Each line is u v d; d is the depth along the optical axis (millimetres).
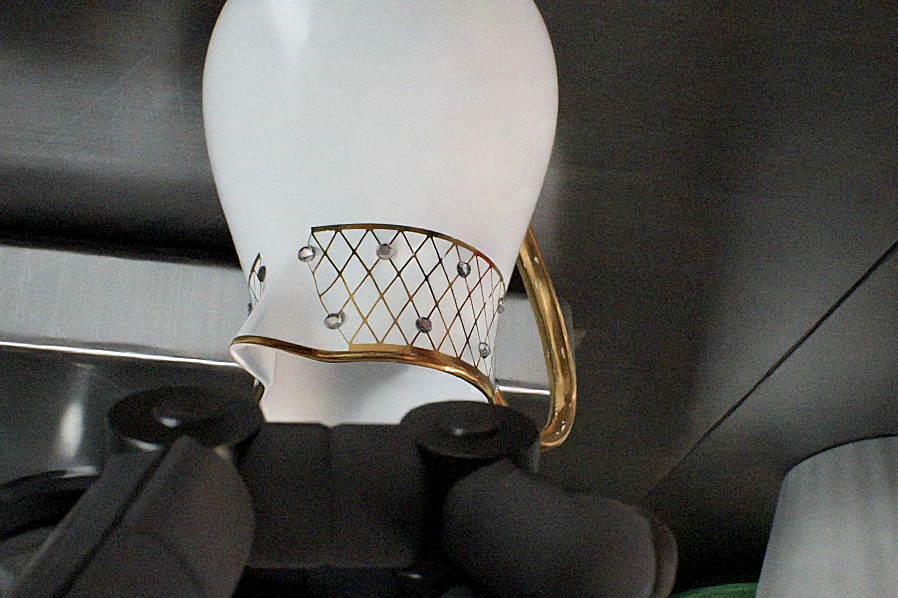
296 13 222
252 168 220
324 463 97
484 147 221
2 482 420
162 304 351
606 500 92
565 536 89
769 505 585
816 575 485
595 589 88
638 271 393
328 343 202
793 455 530
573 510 90
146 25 289
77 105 314
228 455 95
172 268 357
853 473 505
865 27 293
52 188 346
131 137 327
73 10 283
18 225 362
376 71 215
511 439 100
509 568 91
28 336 337
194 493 87
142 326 346
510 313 377
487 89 223
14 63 299
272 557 98
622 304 411
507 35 229
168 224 364
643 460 531
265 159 218
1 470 410
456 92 219
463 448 98
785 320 423
